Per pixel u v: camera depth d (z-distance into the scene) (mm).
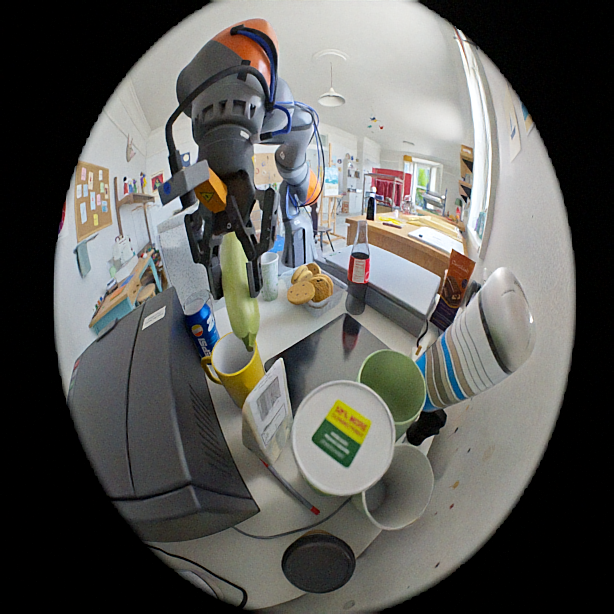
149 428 68
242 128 123
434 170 5545
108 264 619
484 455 58
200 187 113
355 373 301
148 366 114
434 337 370
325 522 122
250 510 104
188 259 1412
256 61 82
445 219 1396
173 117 53
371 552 82
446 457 136
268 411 171
